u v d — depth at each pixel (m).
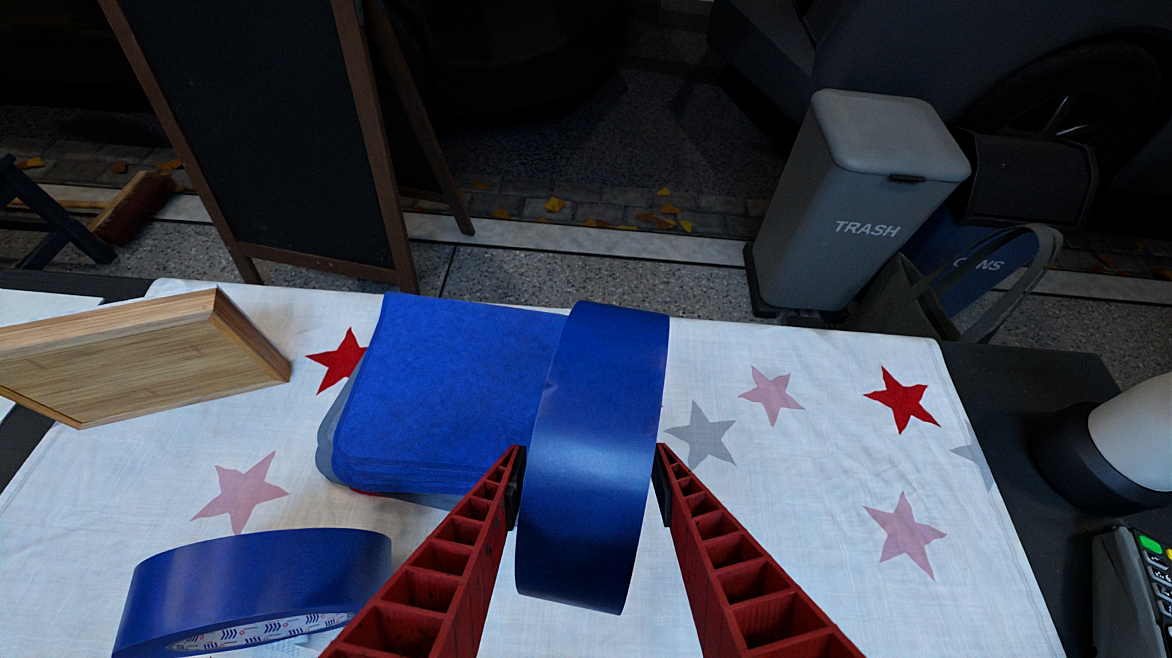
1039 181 1.085
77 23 1.533
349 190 1.067
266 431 0.352
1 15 1.515
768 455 0.373
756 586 0.094
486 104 1.770
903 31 1.515
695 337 0.432
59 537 0.300
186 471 0.330
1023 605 0.324
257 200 1.128
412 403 0.339
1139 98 1.587
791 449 0.378
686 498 0.119
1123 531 0.329
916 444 0.389
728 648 0.076
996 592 0.328
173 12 0.858
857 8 1.541
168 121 1.010
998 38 1.454
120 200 1.461
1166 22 1.375
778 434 0.385
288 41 0.863
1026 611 0.322
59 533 0.301
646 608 0.306
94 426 0.341
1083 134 1.730
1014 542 0.349
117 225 1.435
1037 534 0.355
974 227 1.125
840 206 1.094
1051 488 0.377
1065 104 1.637
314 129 0.977
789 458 0.373
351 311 0.418
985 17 1.415
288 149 1.019
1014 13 1.390
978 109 1.680
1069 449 0.357
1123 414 0.329
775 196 1.380
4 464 0.323
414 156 1.263
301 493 0.329
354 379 0.356
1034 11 1.377
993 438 0.399
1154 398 0.312
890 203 1.079
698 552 0.098
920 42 1.520
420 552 0.096
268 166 1.057
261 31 0.858
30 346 0.269
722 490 0.354
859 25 1.562
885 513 0.354
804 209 1.169
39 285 0.410
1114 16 1.366
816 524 0.345
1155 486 0.324
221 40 0.880
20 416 0.343
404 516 0.326
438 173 1.303
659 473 0.138
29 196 1.178
